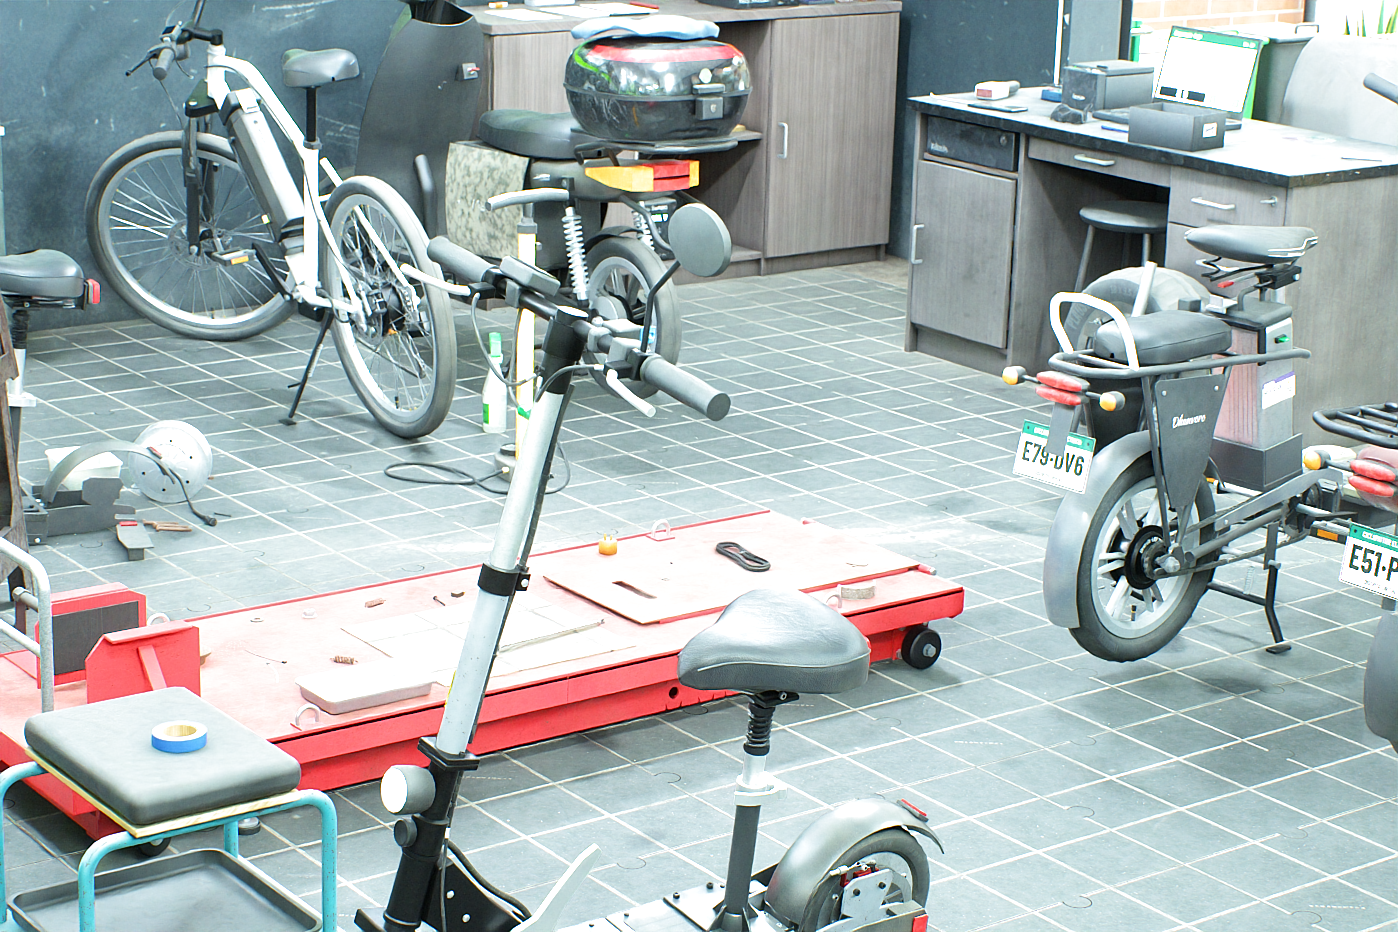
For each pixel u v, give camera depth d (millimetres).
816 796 4768
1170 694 5307
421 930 4214
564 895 3620
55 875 4366
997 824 4674
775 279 8897
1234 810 4763
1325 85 7528
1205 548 5361
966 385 7616
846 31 8879
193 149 7434
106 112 7880
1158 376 5393
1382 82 5877
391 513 6298
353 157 8393
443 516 6288
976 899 4381
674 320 7013
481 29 8130
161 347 7765
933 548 6163
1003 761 4949
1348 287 6951
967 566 6044
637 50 6741
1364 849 4617
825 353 7932
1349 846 4628
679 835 4590
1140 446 5243
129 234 8010
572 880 3619
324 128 8311
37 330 7909
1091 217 7370
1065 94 7673
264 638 4954
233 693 4684
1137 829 4671
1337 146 7164
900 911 3987
